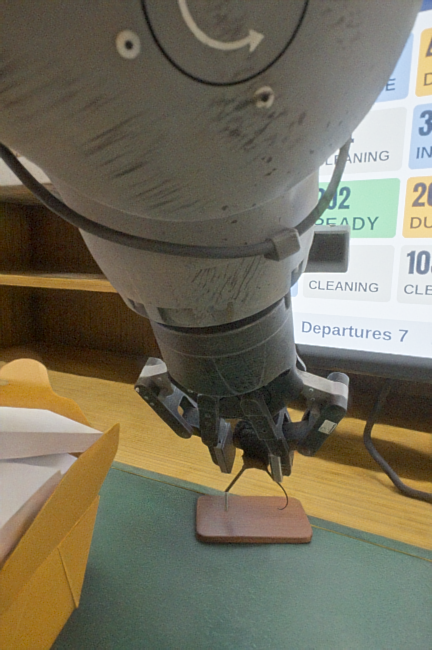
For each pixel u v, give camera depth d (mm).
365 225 388
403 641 240
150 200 104
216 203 110
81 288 673
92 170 95
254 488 391
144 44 75
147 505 361
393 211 376
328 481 406
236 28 77
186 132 89
